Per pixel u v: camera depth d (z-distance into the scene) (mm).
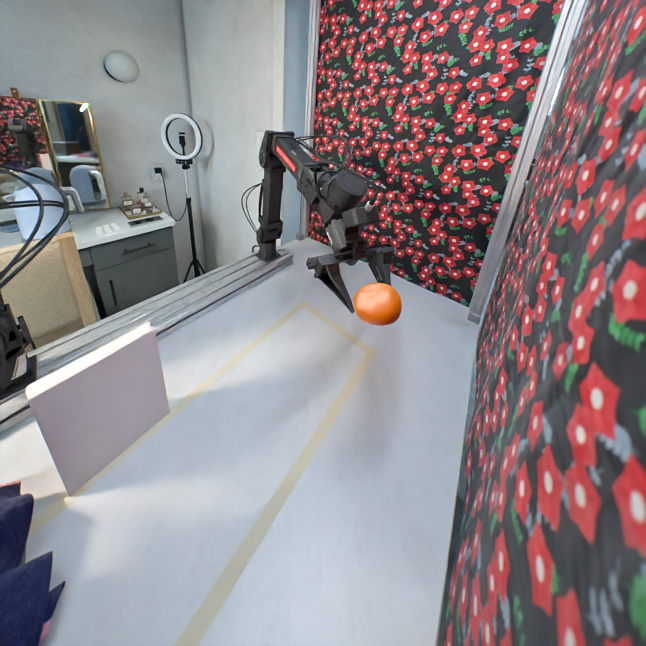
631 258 119
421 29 641
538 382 189
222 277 710
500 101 558
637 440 93
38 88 1084
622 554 87
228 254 1638
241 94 1189
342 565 268
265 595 248
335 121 877
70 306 779
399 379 475
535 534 138
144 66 1366
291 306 658
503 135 566
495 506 198
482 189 614
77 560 263
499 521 182
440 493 326
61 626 228
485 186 608
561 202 251
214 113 1409
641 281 109
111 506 301
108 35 1222
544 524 133
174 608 240
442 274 722
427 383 470
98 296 1445
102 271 1075
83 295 792
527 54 514
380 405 428
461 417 415
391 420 406
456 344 562
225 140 1380
